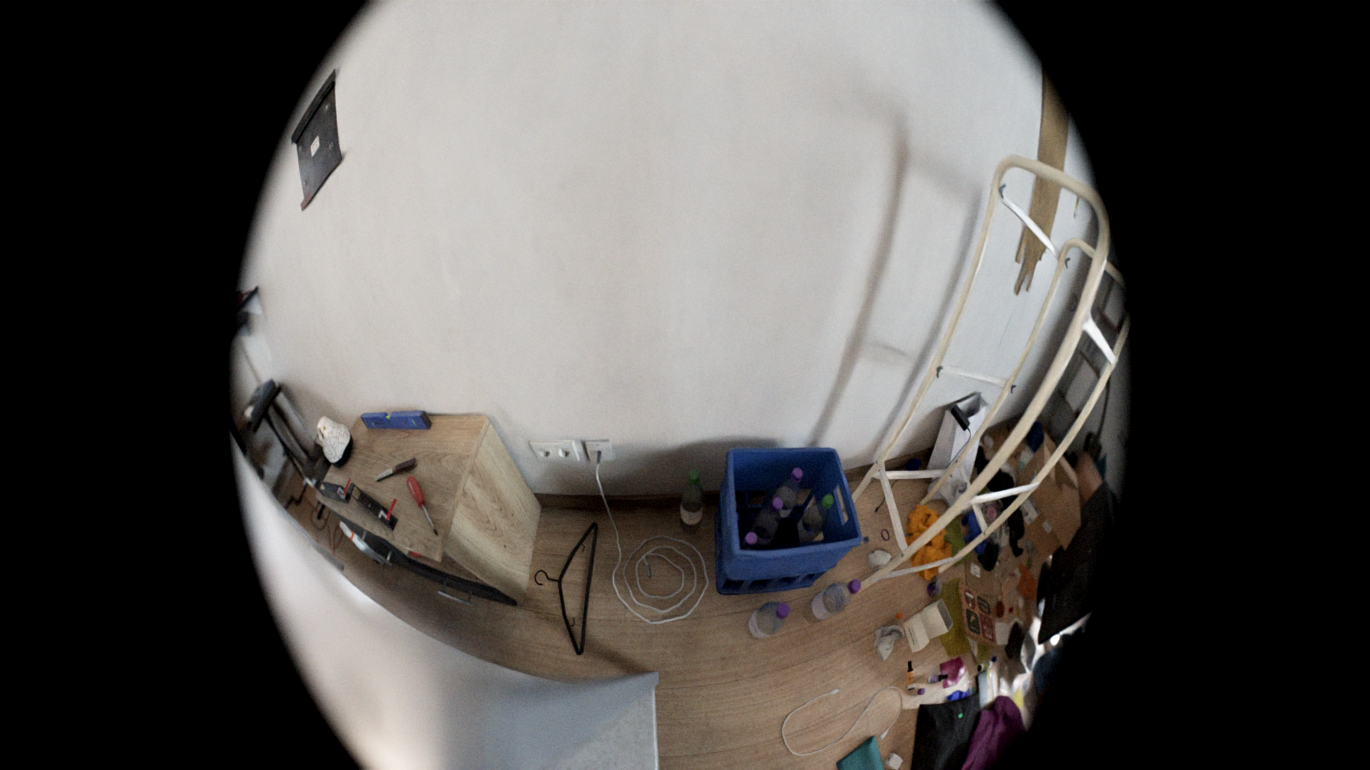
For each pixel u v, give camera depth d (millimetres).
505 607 685
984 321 597
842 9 199
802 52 268
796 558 569
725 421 767
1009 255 433
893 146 346
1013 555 571
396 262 389
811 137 362
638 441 791
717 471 912
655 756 327
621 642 668
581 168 381
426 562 550
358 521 364
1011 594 458
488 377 615
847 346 640
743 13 235
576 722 96
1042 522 497
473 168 336
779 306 567
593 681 171
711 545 896
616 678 237
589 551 867
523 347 576
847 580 761
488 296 491
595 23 234
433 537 410
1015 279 480
